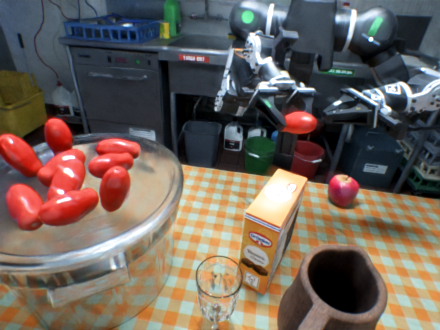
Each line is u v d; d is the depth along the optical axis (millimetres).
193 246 598
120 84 1872
